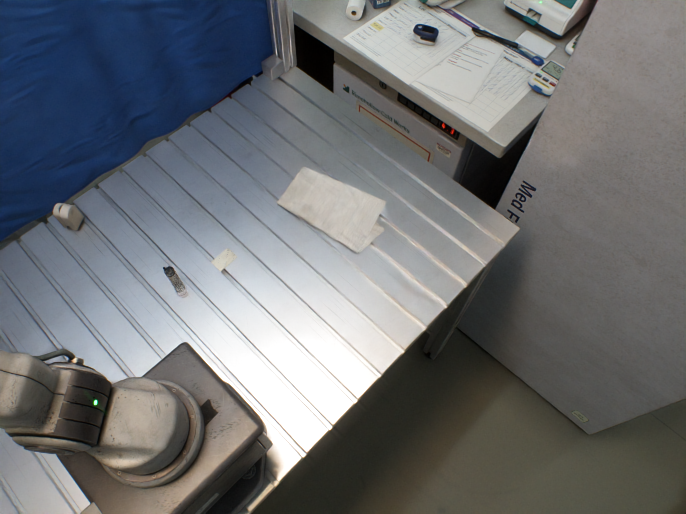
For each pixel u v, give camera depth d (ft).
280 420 2.757
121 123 3.344
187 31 3.249
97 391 1.633
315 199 3.434
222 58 3.630
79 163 3.319
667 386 3.823
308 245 3.274
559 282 3.928
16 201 3.150
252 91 3.914
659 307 3.350
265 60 3.909
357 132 3.728
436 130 4.180
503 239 3.310
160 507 1.912
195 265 3.198
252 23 3.631
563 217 3.436
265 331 2.996
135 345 2.947
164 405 1.789
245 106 3.845
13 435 1.542
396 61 3.865
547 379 5.077
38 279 3.141
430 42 3.906
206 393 2.117
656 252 3.070
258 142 3.674
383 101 4.388
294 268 3.195
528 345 4.900
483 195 5.909
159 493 1.935
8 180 3.006
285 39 3.760
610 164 2.891
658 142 2.596
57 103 2.938
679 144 2.523
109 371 2.873
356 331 3.002
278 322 3.041
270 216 3.376
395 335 2.993
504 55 3.915
